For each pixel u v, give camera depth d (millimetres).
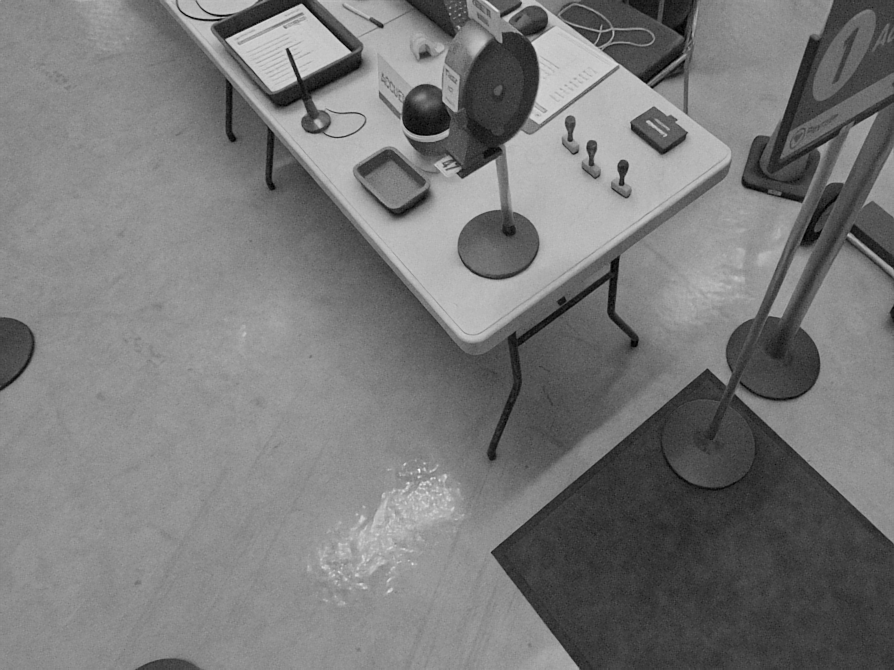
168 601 1632
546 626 1596
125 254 2151
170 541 1703
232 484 1775
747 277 2084
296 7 1464
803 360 1907
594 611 1606
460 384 1913
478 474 1782
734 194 2249
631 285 2073
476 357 1955
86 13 2760
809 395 1885
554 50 1404
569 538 1691
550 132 1293
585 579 1642
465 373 1930
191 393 1907
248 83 1370
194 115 2460
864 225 2170
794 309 1701
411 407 1879
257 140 2395
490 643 1579
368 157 1222
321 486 1770
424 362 1949
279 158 2351
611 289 1607
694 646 1566
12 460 1813
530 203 1207
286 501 1751
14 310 2050
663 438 1805
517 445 1821
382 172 1241
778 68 2554
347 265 2122
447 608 1618
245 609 1621
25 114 2472
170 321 2026
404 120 1172
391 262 1159
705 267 2104
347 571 1663
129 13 2758
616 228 1177
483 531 1708
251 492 1764
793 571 1646
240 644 1583
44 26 2722
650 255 2129
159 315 2036
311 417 1867
